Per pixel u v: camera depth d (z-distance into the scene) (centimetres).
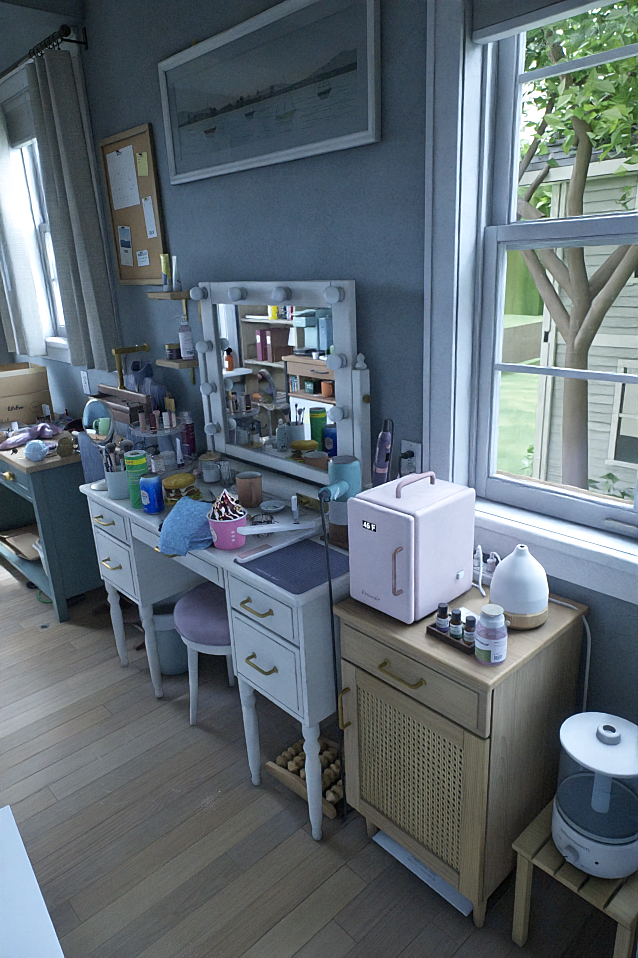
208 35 194.6
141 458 201.2
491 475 169.2
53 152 259.4
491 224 154.9
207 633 196.1
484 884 141.2
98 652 266.3
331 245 179.1
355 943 148.9
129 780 199.1
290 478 214.0
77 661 260.9
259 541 177.9
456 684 128.6
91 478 262.2
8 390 327.2
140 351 258.9
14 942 97.4
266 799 189.6
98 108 251.5
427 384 164.2
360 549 144.3
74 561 288.7
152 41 215.6
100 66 242.9
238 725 220.3
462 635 136.1
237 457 241.4
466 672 124.9
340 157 168.9
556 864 132.1
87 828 182.9
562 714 150.7
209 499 211.6
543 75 138.4
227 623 197.0
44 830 183.0
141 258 254.3
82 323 281.2
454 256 149.7
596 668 151.0
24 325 332.0
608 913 123.1
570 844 130.0
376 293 171.4
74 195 254.1
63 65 244.1
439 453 167.7
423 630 139.4
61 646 271.9
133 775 201.0
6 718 229.7
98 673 252.5
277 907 158.0
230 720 222.9
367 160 162.7
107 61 238.5
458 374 159.5
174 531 180.1
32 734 221.0
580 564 145.3
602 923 150.9
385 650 142.3
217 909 158.2
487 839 137.2
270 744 210.9
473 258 153.7
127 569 221.7
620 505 145.7
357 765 162.2
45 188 272.1
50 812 189.0
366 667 149.3
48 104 254.6
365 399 175.1
